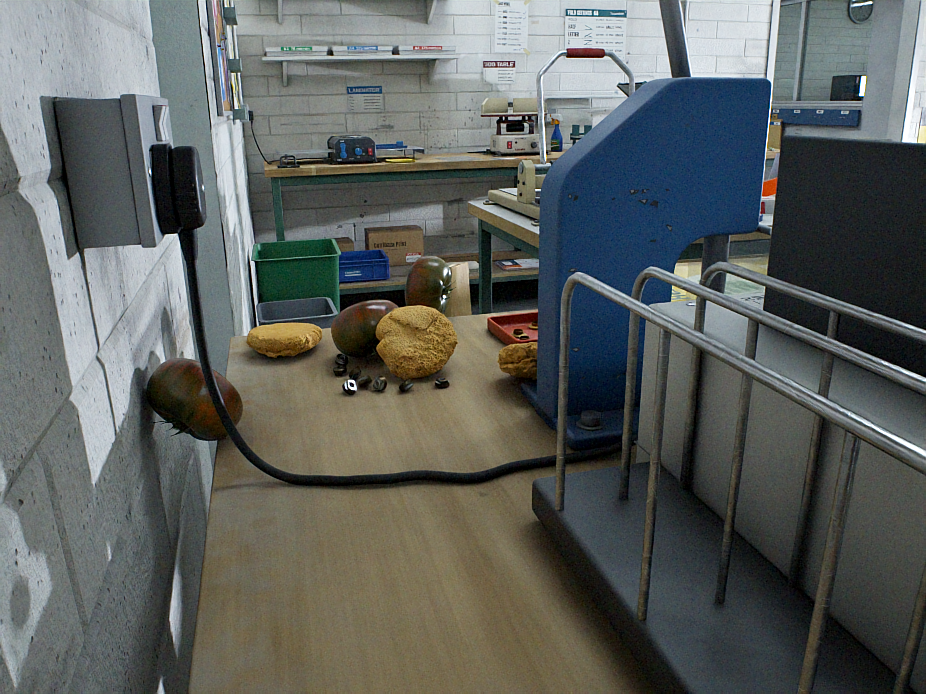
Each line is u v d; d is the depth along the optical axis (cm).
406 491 50.1
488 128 455.5
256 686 33.1
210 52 178.8
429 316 71.1
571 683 33.0
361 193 447.9
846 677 28.8
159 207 42.9
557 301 55.5
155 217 42.3
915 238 31.4
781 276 40.4
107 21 55.3
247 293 266.7
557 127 440.6
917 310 31.7
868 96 572.6
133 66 65.4
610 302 56.5
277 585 40.3
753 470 37.5
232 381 70.9
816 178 36.9
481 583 40.2
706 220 56.4
